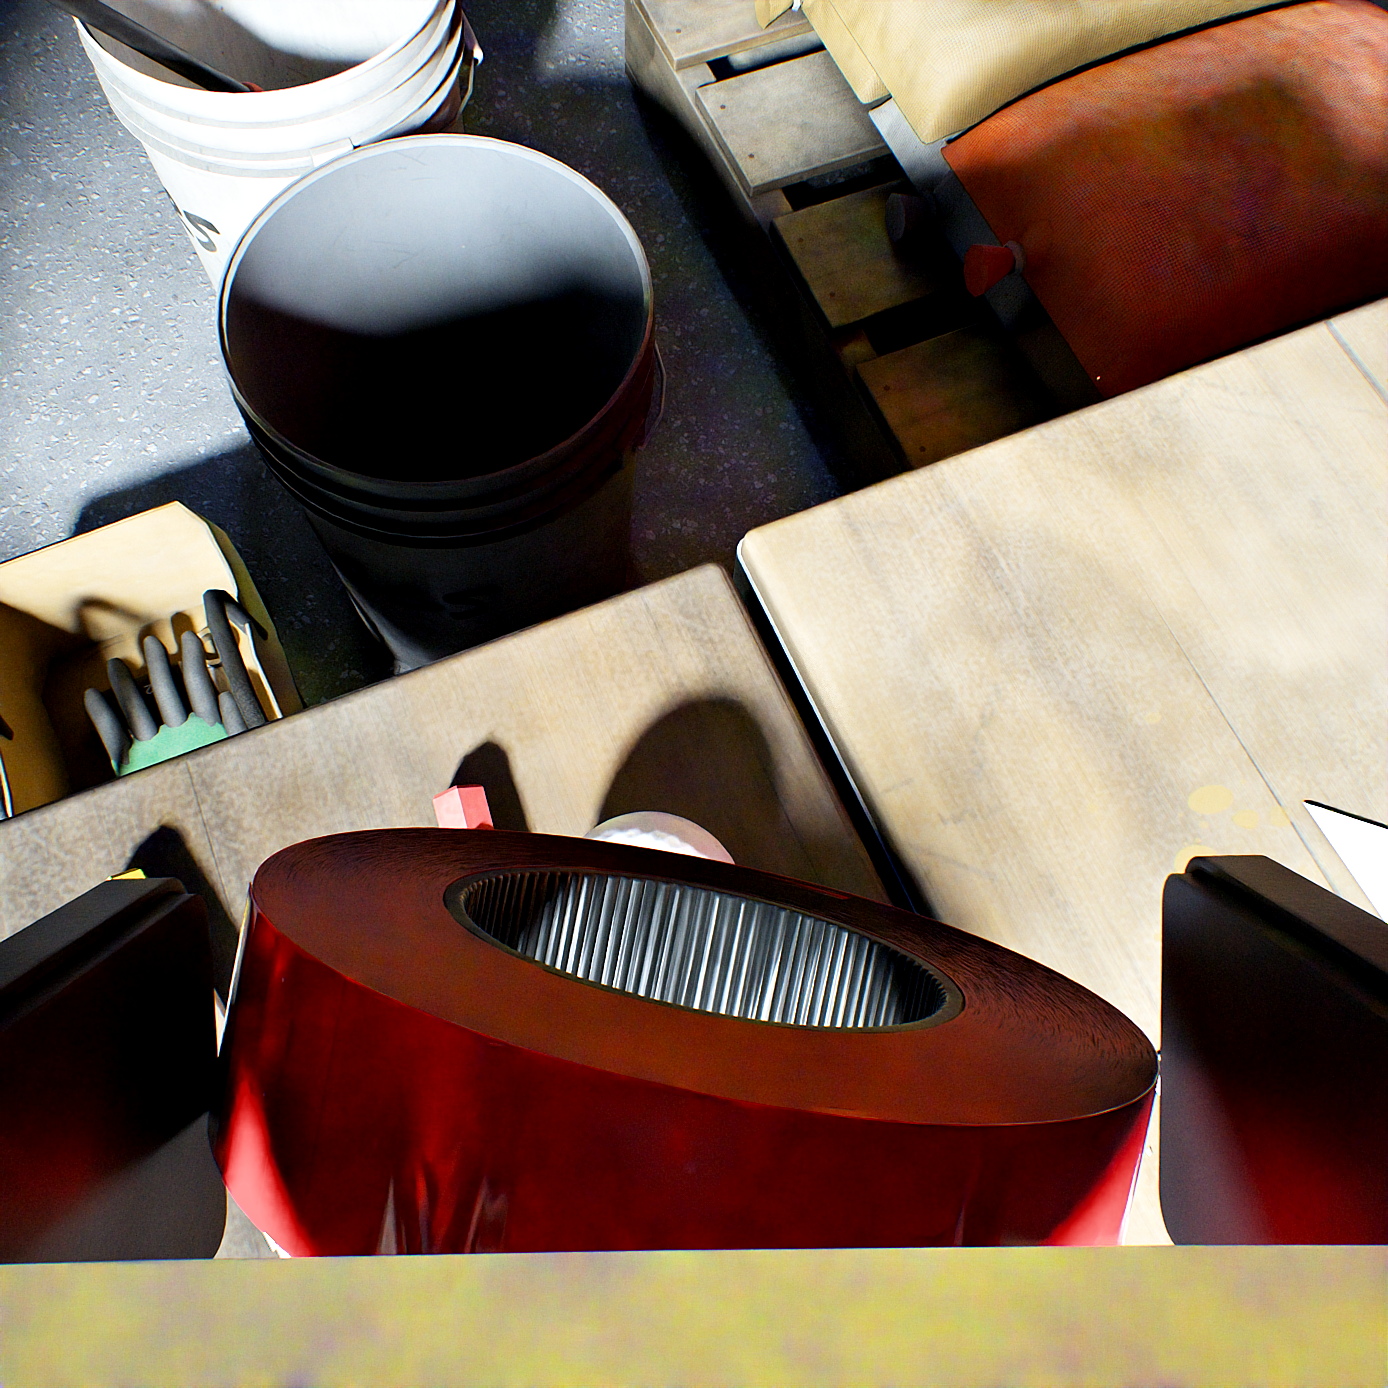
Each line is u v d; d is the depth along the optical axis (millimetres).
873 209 1260
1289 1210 83
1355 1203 75
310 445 1108
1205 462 357
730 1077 81
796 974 133
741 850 311
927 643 333
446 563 963
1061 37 1127
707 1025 90
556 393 1207
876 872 312
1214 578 342
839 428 1266
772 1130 77
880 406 1169
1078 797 317
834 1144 78
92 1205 85
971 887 308
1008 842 312
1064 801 317
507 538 926
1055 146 1061
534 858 134
